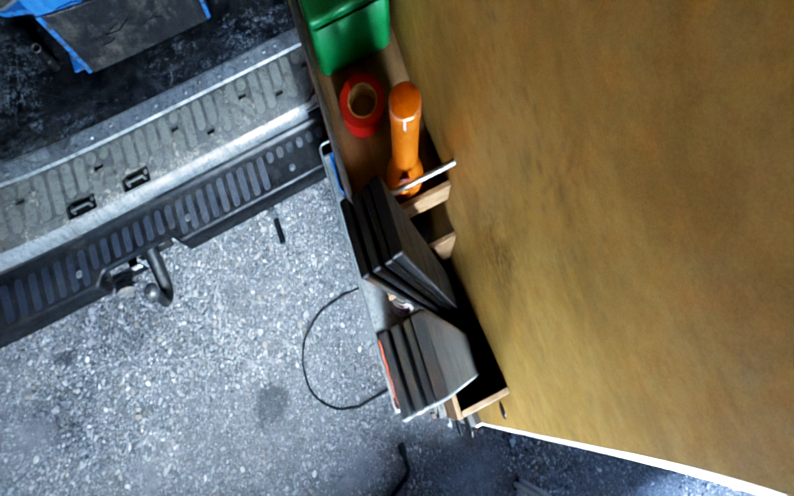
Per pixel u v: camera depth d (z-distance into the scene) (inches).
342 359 79.47
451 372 12.04
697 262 7.02
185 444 76.65
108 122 62.85
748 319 6.46
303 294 81.28
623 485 76.66
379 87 22.13
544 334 14.50
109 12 57.67
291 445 76.75
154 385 78.41
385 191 11.36
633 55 7.06
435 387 10.33
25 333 64.69
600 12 7.51
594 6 7.62
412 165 19.06
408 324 10.81
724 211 6.27
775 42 5.14
